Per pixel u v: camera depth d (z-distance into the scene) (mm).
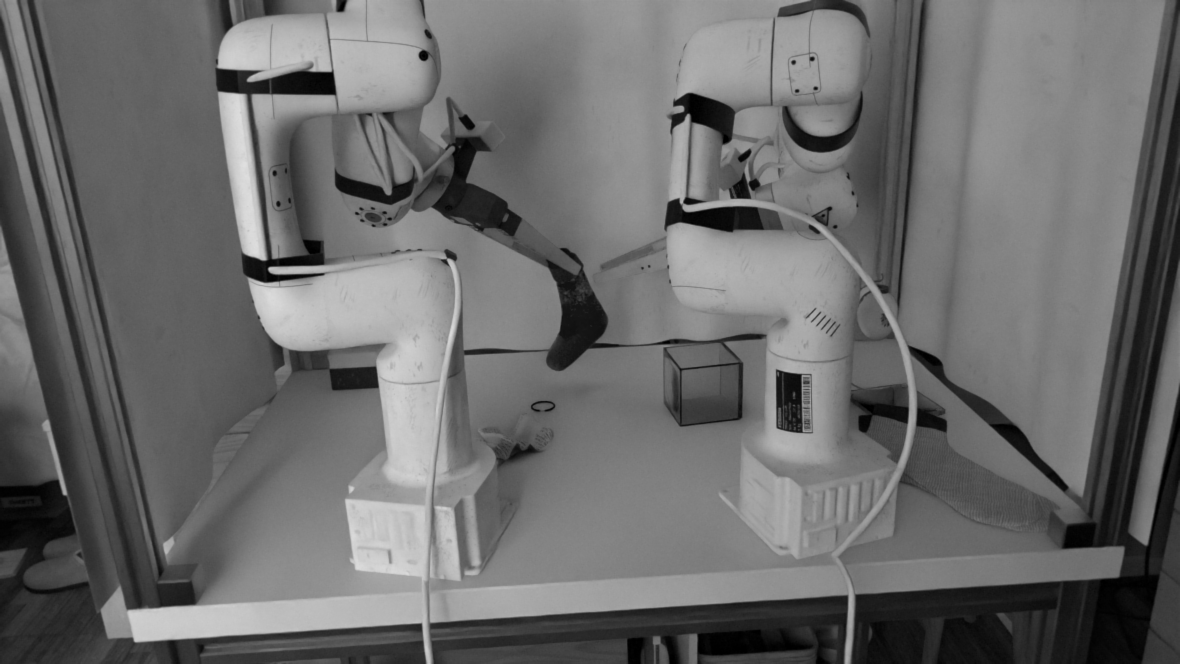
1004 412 1101
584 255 1345
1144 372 773
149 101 958
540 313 1357
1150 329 762
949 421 1090
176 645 827
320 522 921
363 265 761
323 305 758
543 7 1215
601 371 1283
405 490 822
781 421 850
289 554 867
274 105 704
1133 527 844
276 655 827
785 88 826
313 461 1050
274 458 1061
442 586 809
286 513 940
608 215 1322
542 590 808
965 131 1158
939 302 1268
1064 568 833
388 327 780
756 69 821
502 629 840
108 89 831
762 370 1265
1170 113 698
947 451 1005
